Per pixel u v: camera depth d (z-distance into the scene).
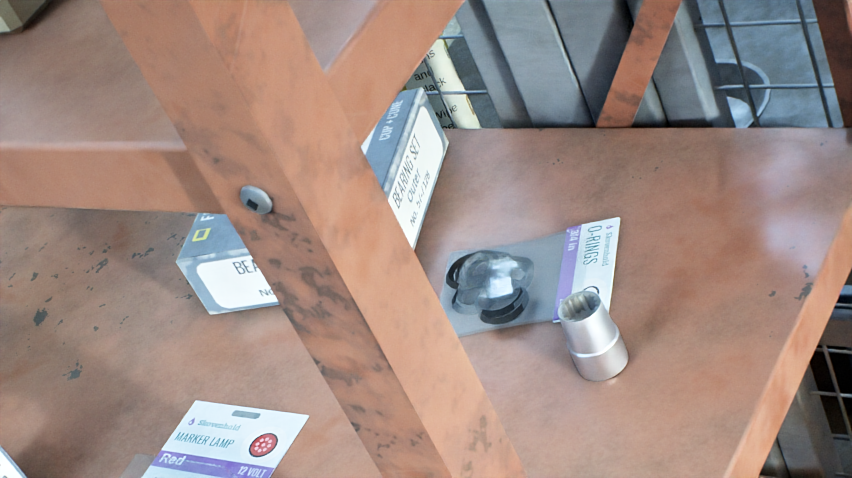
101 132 0.565
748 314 0.899
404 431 0.594
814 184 0.953
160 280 1.162
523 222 1.039
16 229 1.299
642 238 0.981
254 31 0.490
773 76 1.617
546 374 0.930
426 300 0.577
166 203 0.566
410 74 0.568
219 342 1.080
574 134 1.085
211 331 1.093
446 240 1.059
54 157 0.578
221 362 1.064
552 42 1.065
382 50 0.554
